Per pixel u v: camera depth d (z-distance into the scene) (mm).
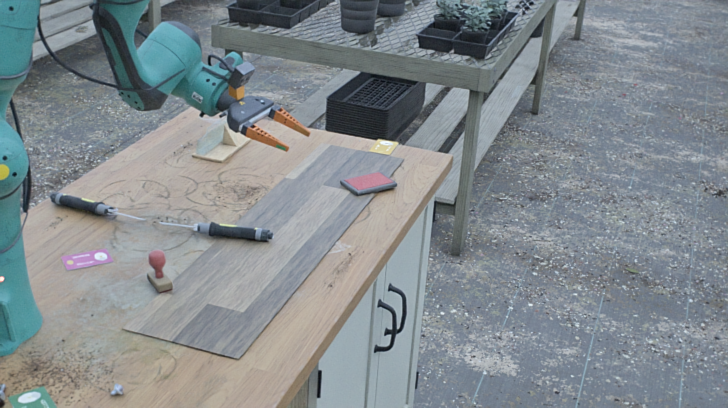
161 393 1464
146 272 1783
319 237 1942
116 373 1502
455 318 3376
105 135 4659
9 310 1518
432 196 2242
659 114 5446
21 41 1382
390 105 4185
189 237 1915
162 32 1767
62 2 5866
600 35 6895
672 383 3107
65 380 1478
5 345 1530
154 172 2182
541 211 4203
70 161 4359
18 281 1534
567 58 6326
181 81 1843
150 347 1570
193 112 2536
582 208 4257
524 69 5234
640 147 4967
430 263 3721
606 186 4491
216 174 2193
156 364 1529
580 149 4889
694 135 5176
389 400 2427
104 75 5446
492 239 3935
